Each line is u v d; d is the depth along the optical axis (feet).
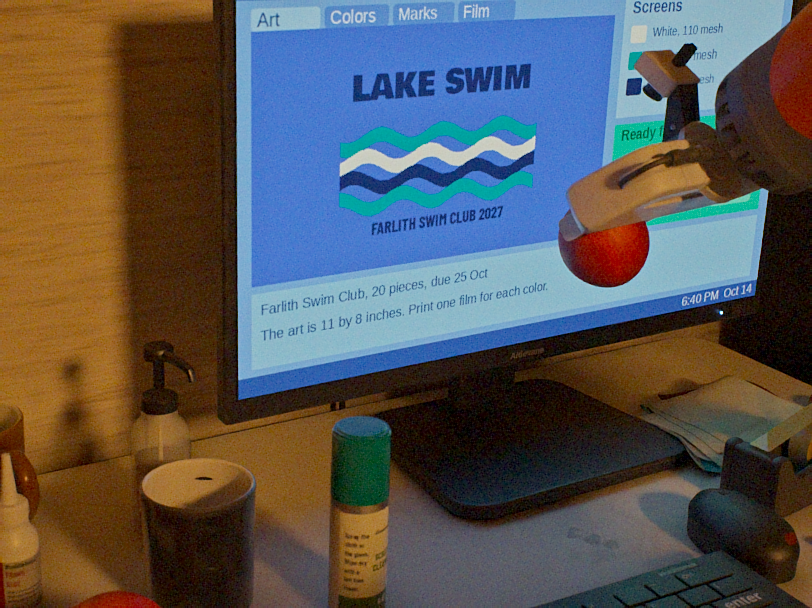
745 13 3.920
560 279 3.838
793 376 4.876
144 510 2.952
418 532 3.467
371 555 2.983
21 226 3.548
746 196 4.157
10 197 3.508
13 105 3.440
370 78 3.296
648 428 4.016
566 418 4.064
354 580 2.995
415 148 3.431
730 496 3.460
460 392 4.005
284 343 3.392
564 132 3.683
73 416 3.796
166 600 2.981
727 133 2.921
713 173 3.080
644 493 3.724
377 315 3.524
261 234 3.261
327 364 3.484
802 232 4.740
